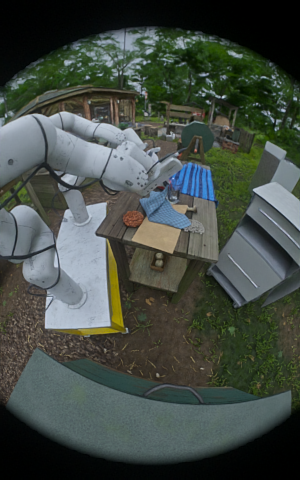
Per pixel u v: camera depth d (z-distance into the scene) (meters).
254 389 0.572
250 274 0.772
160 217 0.573
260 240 0.716
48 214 1.708
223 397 0.219
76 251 0.688
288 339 0.787
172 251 0.486
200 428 0.102
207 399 0.214
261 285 0.712
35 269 0.289
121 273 0.854
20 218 0.250
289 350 0.715
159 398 0.211
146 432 0.100
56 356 0.741
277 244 0.703
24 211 0.268
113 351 0.835
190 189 0.735
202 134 1.546
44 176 1.331
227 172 2.665
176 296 0.932
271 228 0.550
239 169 2.989
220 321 0.982
